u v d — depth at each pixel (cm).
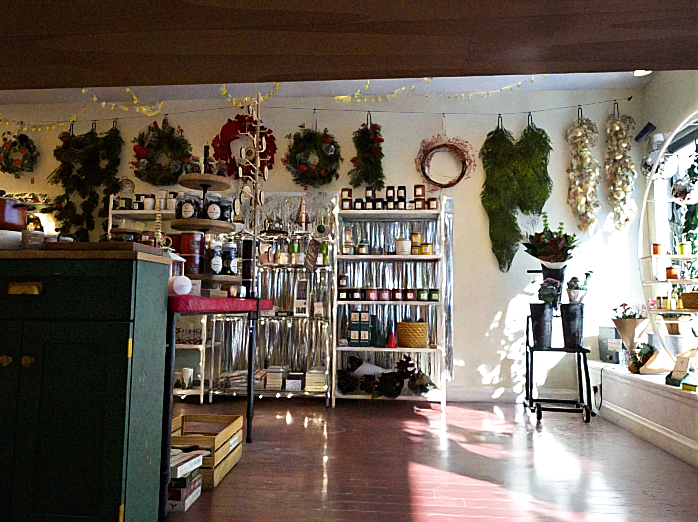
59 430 141.1
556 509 180.6
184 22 13.6
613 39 14.2
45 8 13.0
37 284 144.7
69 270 144.5
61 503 139.1
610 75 377.1
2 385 143.0
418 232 375.8
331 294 402.6
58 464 140.2
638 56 15.2
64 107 439.6
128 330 141.3
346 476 213.2
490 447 259.9
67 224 407.8
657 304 297.6
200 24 13.7
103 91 415.1
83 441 140.2
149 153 428.7
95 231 426.3
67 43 14.8
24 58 15.7
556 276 340.9
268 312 367.9
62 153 415.7
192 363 408.3
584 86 396.2
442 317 354.5
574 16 13.1
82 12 13.2
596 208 379.8
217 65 16.0
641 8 12.7
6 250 154.3
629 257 386.2
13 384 142.8
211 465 196.4
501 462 234.9
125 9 13.0
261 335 405.5
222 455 206.4
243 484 202.4
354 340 361.6
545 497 191.9
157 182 415.6
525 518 172.5
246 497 188.7
